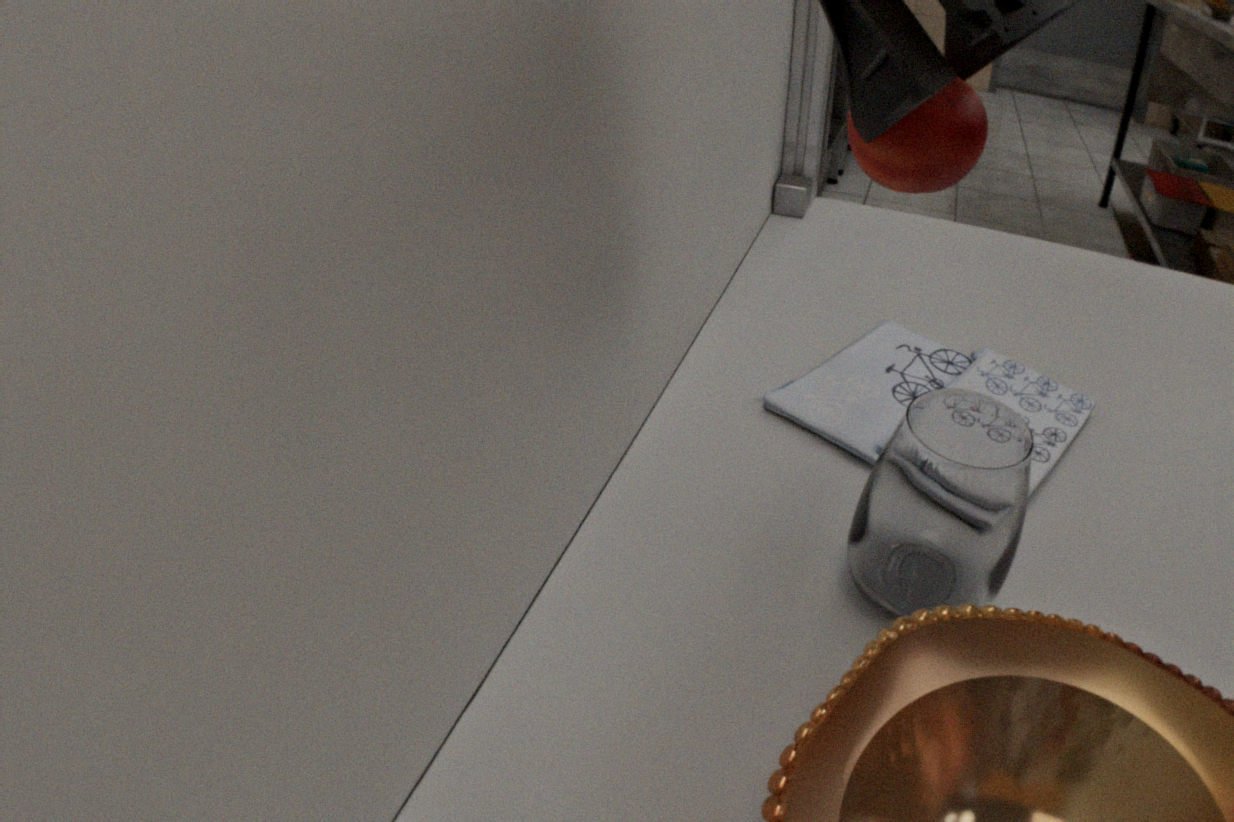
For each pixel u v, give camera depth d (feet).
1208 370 2.048
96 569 0.531
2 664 0.458
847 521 1.595
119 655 0.563
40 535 0.480
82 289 0.479
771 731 1.205
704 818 1.085
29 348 0.449
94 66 0.443
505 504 1.231
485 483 1.148
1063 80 14.479
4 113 0.393
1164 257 6.694
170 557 0.604
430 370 0.939
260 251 0.635
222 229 0.589
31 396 0.457
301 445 0.742
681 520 1.608
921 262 2.587
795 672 1.298
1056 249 2.713
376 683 0.964
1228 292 2.475
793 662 1.315
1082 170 10.913
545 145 1.086
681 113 1.633
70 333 0.477
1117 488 1.646
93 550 0.527
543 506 1.386
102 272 0.492
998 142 11.824
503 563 1.273
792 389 1.907
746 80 2.125
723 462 1.755
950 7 0.865
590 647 1.351
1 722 0.460
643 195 1.520
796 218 2.874
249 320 0.641
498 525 1.223
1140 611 1.352
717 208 2.109
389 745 1.027
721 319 2.266
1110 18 13.422
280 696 0.778
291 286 0.682
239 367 0.642
